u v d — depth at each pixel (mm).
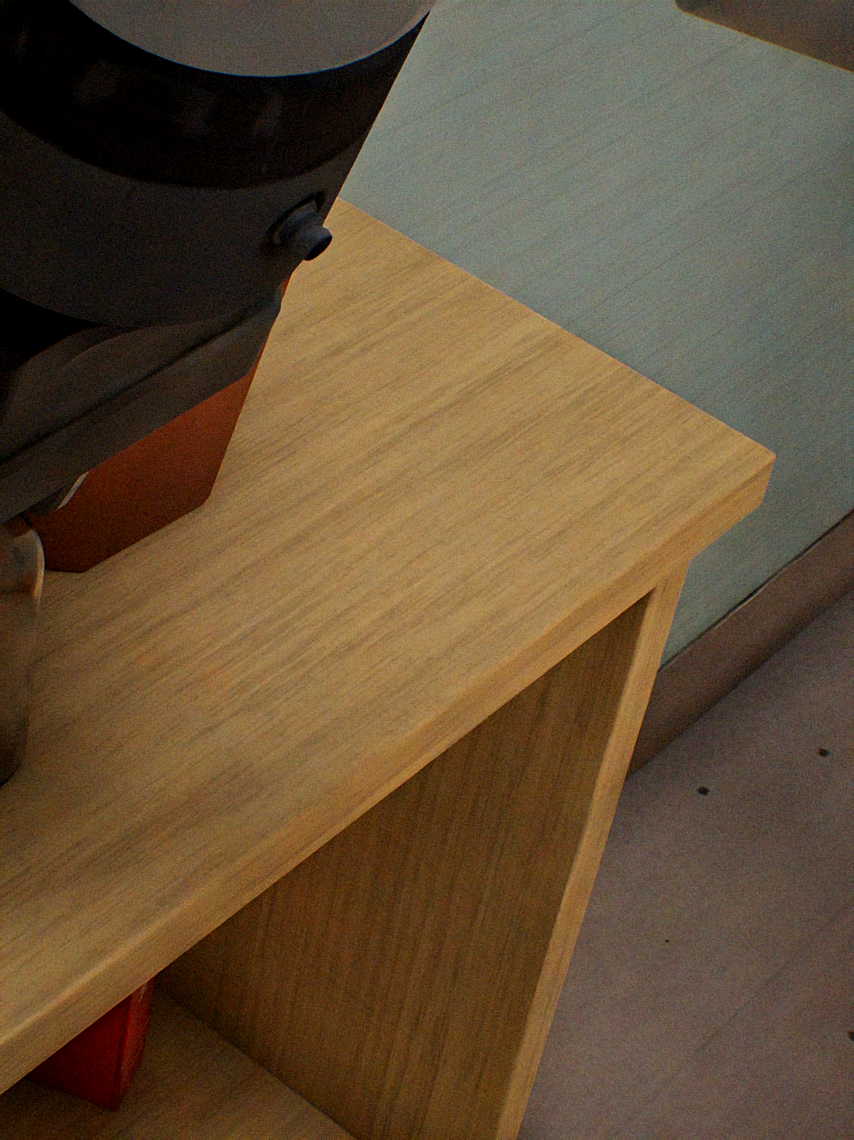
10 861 656
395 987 1009
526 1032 975
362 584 754
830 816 1922
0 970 631
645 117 1395
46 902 648
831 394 1853
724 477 817
